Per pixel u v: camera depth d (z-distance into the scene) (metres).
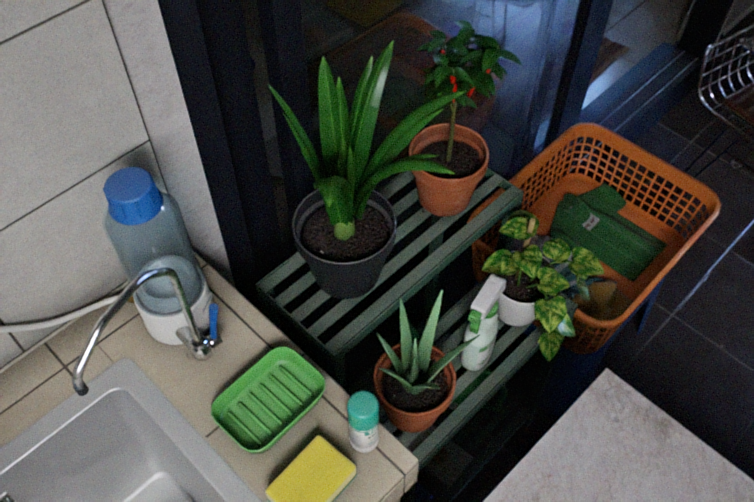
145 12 0.799
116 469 1.031
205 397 0.920
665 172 1.682
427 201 1.210
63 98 0.777
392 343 1.929
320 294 1.141
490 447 1.624
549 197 1.831
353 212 1.041
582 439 0.932
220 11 0.958
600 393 0.969
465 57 0.995
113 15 0.772
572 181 1.863
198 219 1.067
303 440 0.888
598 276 1.693
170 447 0.933
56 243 0.886
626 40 2.672
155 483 1.105
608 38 2.660
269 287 1.149
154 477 1.109
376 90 0.946
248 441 0.883
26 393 0.923
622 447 0.926
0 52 0.698
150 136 0.907
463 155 1.192
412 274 1.164
